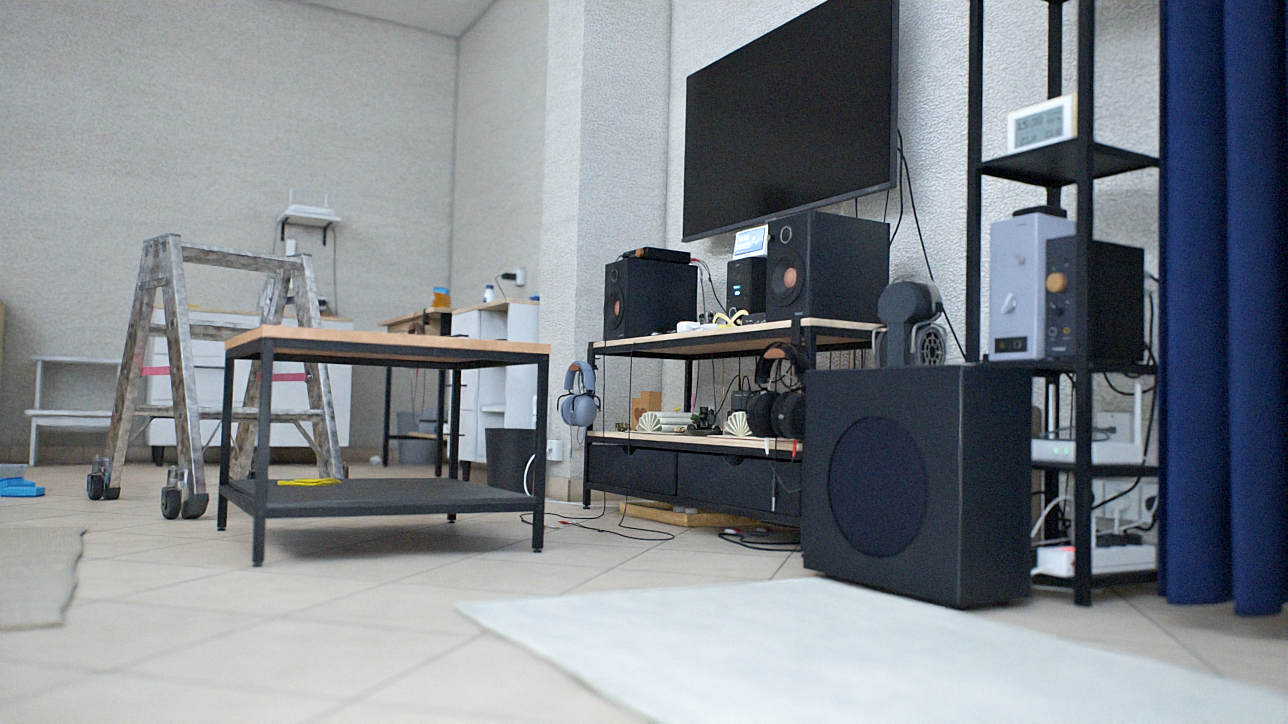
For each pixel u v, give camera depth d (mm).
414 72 5527
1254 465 1394
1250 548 1386
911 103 2454
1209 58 1499
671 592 1594
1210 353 1474
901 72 2491
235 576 1673
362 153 5367
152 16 4864
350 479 2397
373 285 5376
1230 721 983
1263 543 1393
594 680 1041
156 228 4846
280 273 3045
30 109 4594
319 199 5244
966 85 2300
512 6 4936
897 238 2474
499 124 5019
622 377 3383
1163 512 1557
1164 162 1583
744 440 2299
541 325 3535
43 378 4589
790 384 2801
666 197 3495
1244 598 1381
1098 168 1853
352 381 5305
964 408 1536
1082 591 1608
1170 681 1128
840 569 1759
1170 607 1628
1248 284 1403
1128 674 1158
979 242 1848
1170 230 1479
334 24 5311
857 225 2248
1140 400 1750
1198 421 1464
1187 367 1464
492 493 2103
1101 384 1955
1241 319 1401
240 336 2054
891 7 2365
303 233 5198
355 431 5305
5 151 4539
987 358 2085
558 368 3388
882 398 1686
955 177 2316
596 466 2965
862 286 2251
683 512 2941
